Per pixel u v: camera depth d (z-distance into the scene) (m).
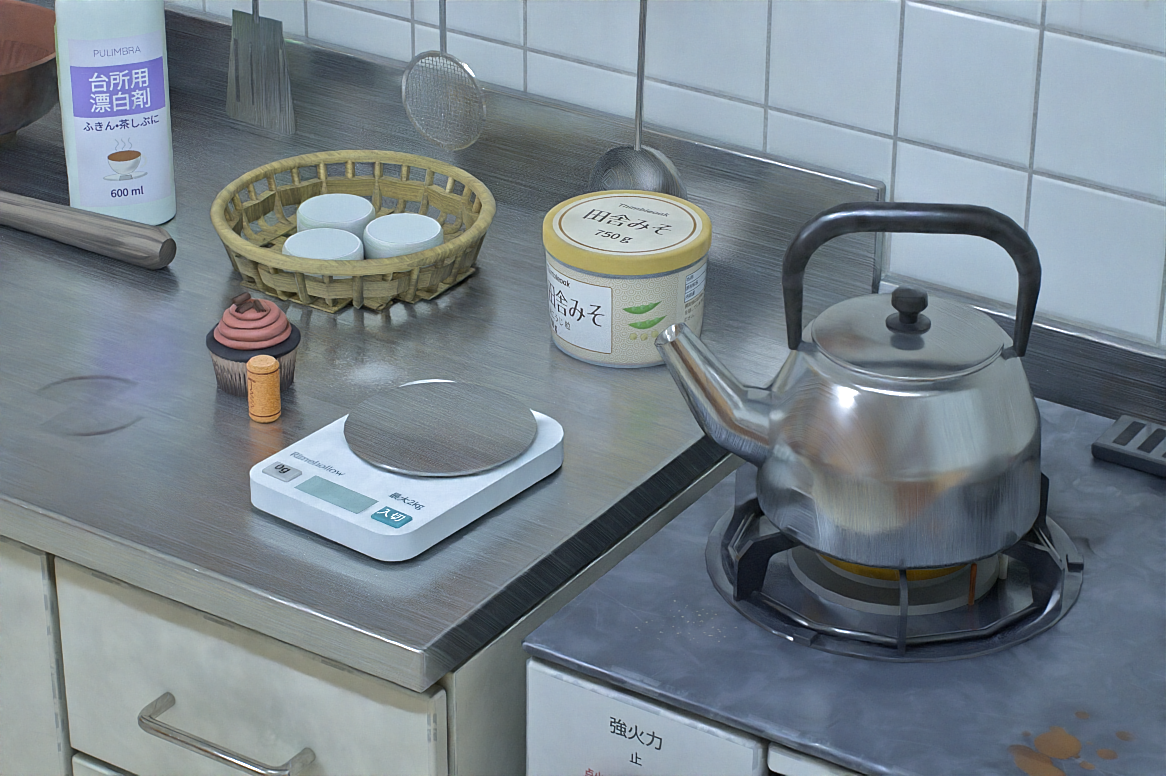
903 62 2.132
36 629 2.007
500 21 2.321
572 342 2.126
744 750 1.742
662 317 2.104
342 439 1.975
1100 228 2.096
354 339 2.159
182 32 2.499
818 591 1.850
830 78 2.172
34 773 2.071
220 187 2.400
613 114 2.293
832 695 1.752
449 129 2.306
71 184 2.311
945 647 1.796
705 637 1.807
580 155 2.315
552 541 1.904
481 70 2.350
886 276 2.209
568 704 1.807
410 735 1.841
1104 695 1.753
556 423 1.997
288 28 2.446
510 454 1.943
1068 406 2.156
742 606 1.835
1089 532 1.922
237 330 2.061
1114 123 2.057
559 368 2.120
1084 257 2.112
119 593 1.943
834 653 1.791
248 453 2.006
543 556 1.891
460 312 2.199
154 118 2.292
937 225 1.772
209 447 2.013
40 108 2.437
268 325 2.065
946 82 2.119
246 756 1.891
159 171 2.313
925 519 1.776
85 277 2.249
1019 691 1.756
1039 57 2.070
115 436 2.026
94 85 2.263
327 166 2.439
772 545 1.834
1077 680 1.767
